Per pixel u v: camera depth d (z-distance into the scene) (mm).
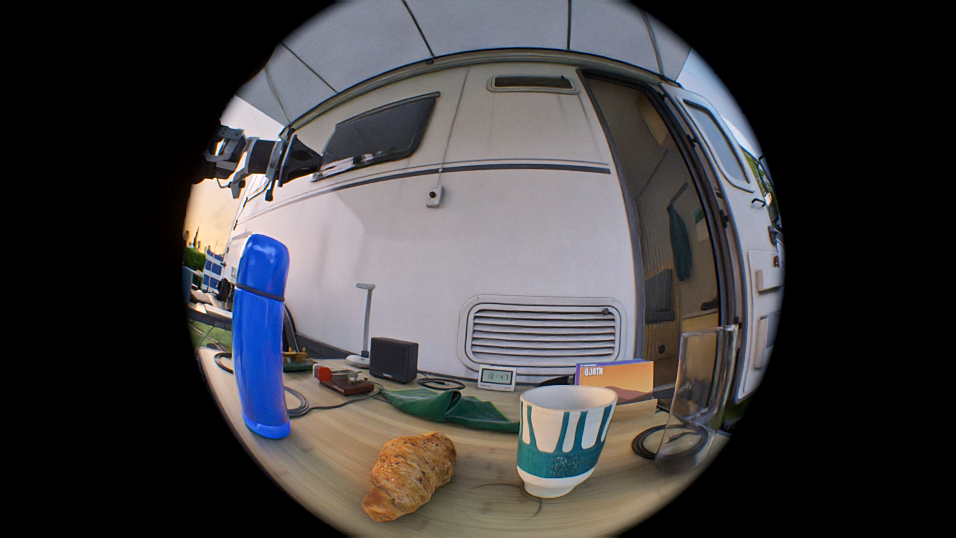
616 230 710
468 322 699
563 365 615
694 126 678
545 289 701
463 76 1118
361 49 906
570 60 1002
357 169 1004
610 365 331
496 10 701
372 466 133
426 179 891
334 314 801
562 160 817
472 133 929
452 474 143
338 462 117
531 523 75
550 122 886
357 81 1270
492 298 708
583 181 779
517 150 862
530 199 791
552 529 63
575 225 739
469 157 888
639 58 799
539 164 826
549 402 185
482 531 68
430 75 1199
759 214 432
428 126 996
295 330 815
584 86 940
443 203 843
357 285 527
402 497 80
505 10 695
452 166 888
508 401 433
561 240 734
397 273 798
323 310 816
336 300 816
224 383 102
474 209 815
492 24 840
